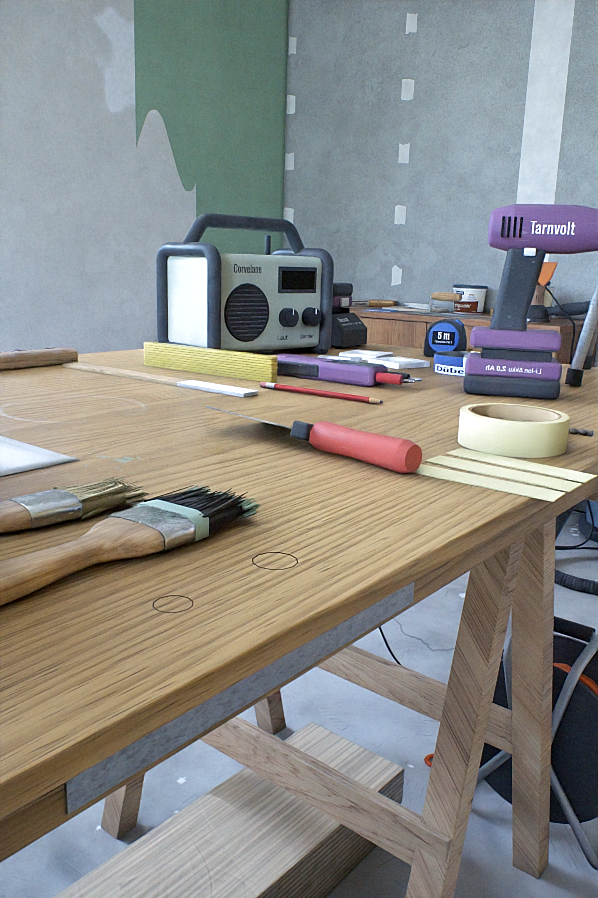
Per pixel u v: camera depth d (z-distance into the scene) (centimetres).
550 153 283.8
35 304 272.4
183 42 303.0
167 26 295.8
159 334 126.0
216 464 59.6
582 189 278.9
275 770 104.6
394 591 40.2
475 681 87.5
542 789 111.3
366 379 99.2
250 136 340.5
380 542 44.0
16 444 63.6
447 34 301.0
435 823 89.4
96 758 25.8
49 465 57.4
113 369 104.4
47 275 274.1
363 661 129.0
